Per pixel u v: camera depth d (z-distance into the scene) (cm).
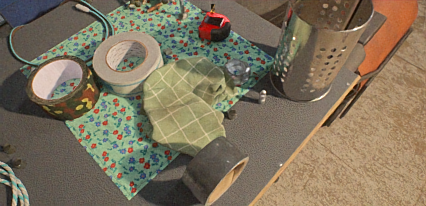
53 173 46.0
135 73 50.1
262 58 57.4
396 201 119.6
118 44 54.3
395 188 122.5
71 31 63.2
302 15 48.5
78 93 47.2
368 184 123.8
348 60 59.7
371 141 134.4
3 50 60.8
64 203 43.4
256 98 52.5
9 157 47.7
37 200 43.7
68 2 68.6
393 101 145.7
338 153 131.8
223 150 37.7
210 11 65.3
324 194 122.2
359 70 106.7
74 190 44.4
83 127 50.2
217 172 35.8
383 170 126.8
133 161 46.6
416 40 167.4
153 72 50.4
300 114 50.4
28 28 64.2
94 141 48.7
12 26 74.5
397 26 119.1
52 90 54.2
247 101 52.2
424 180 123.9
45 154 47.8
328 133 137.4
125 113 51.5
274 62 51.0
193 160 37.1
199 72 54.2
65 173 45.9
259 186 43.9
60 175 45.8
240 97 52.6
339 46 38.7
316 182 125.0
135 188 44.3
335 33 36.5
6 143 49.1
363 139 135.1
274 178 45.1
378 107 144.1
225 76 53.6
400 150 131.6
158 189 44.2
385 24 115.4
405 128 137.4
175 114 47.7
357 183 124.2
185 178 38.0
